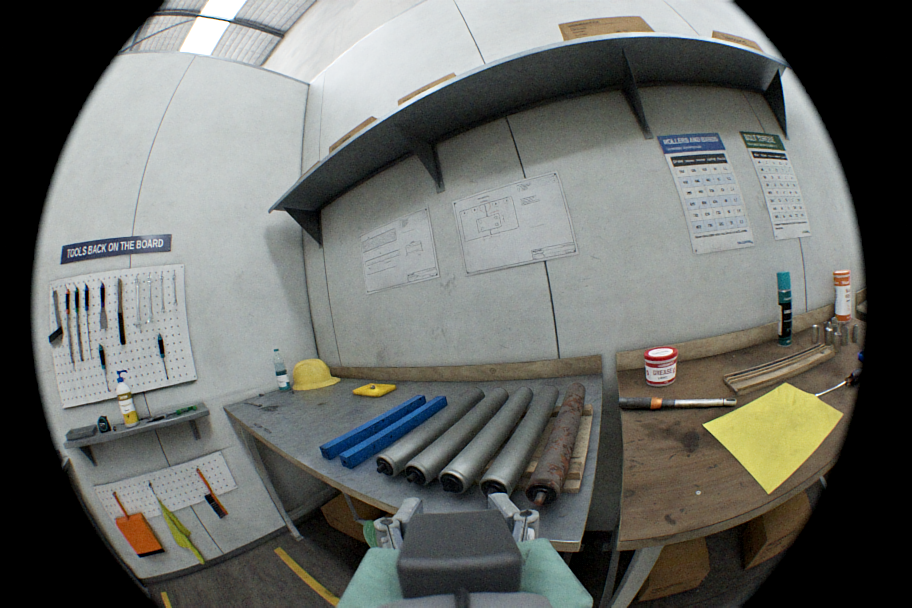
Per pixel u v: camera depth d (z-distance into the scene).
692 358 0.633
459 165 1.007
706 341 0.602
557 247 0.863
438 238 1.089
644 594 0.340
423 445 0.505
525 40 0.761
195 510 0.632
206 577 0.397
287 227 1.485
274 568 0.705
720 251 0.562
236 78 0.969
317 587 0.656
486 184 0.963
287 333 1.430
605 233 0.778
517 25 0.754
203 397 0.912
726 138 0.446
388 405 0.906
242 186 1.193
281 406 0.982
